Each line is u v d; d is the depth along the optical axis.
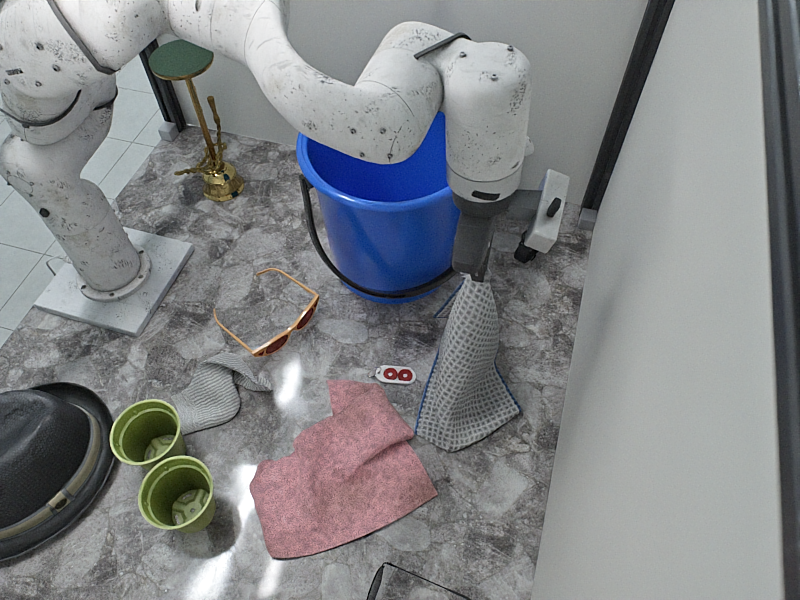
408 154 0.536
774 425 0.249
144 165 1.263
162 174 1.247
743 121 0.389
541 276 1.087
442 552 0.828
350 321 1.040
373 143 0.525
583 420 0.726
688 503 0.323
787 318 0.192
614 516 0.470
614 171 1.034
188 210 1.190
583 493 0.615
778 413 0.182
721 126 0.438
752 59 0.402
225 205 1.196
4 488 0.789
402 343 1.014
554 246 1.125
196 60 0.982
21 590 0.808
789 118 0.229
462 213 0.642
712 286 0.371
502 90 0.507
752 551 0.241
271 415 0.944
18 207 2.311
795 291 0.196
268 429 0.931
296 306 1.058
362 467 0.870
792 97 0.231
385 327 1.032
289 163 1.260
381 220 0.868
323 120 0.524
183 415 0.940
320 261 1.114
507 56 0.522
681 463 0.349
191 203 1.200
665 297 0.479
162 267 1.091
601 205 1.108
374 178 1.112
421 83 0.526
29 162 0.815
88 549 0.836
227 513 0.861
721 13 0.524
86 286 1.057
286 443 0.918
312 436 0.867
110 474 0.895
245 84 1.194
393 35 0.555
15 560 0.829
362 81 0.525
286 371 0.987
